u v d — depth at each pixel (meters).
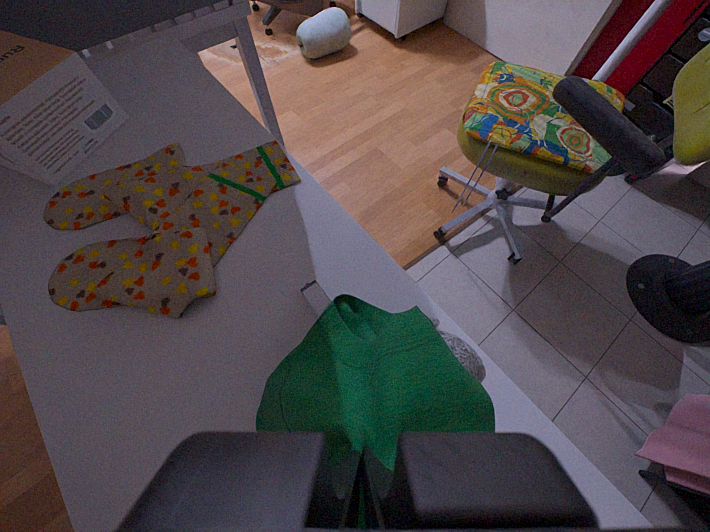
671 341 1.018
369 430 0.137
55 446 0.195
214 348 0.225
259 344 0.227
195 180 0.285
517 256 1.070
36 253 0.257
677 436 0.772
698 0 1.075
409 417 0.133
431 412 0.137
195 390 0.212
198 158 0.308
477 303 1.068
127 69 0.372
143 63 0.378
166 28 0.475
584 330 1.031
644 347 1.008
